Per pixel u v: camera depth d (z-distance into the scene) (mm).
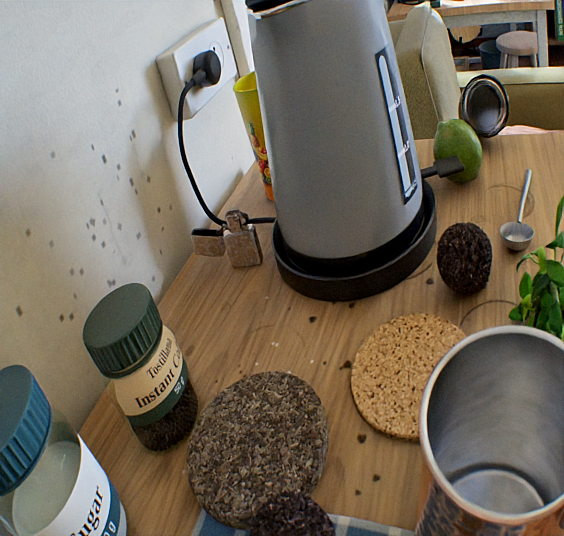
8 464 201
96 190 428
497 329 182
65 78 386
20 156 344
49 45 365
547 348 170
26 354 349
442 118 945
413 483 257
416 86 907
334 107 335
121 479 326
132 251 477
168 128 530
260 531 218
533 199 408
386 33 342
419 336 332
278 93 346
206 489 282
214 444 308
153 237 509
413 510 244
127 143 468
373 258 385
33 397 227
